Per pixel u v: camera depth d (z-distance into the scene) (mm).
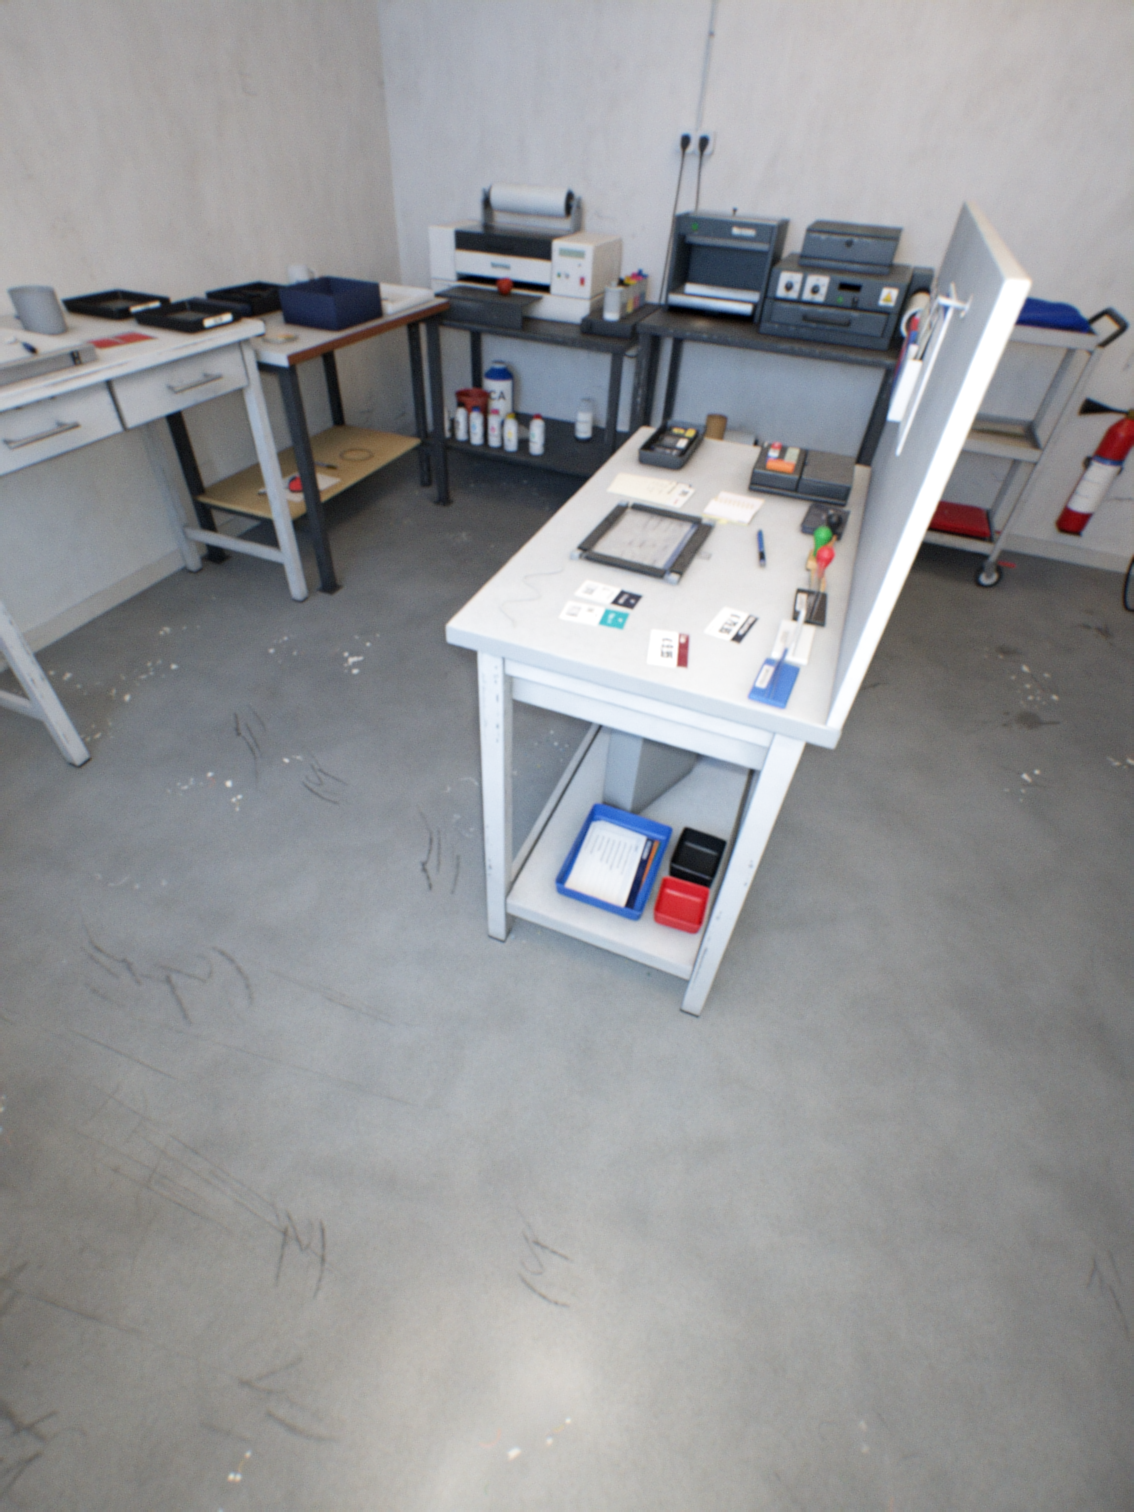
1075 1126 1311
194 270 2378
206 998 1412
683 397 3265
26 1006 1381
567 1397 1000
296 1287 1077
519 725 2084
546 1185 1196
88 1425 956
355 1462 942
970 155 2433
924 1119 1307
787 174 2642
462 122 2921
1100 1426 1006
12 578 2111
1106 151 2312
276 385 2861
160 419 2419
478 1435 967
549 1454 957
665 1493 935
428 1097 1292
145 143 2110
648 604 1046
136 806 1777
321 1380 1001
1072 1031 1452
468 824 1788
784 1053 1387
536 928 1571
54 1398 974
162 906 1565
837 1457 969
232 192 2427
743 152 2650
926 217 2573
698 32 2494
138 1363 1004
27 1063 1302
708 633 994
